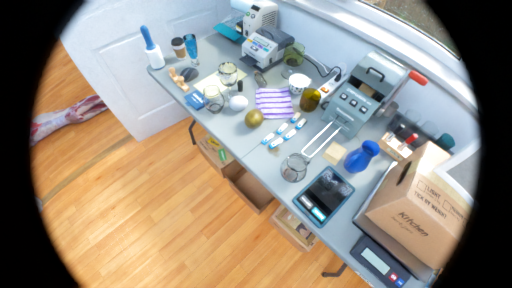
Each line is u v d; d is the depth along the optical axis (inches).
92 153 60.75
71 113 61.13
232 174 51.23
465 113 25.87
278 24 43.62
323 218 23.85
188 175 58.22
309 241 42.17
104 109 69.00
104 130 65.62
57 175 55.97
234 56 40.56
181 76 33.23
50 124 59.92
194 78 36.63
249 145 29.47
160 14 39.54
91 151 61.12
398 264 20.04
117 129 65.98
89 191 54.13
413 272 19.25
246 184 57.16
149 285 42.98
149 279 43.69
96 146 62.18
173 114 64.00
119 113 51.09
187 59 39.73
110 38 36.68
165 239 48.83
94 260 44.58
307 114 32.97
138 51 42.70
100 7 31.16
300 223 44.37
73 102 72.43
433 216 15.02
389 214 18.97
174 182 56.94
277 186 26.30
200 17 45.71
